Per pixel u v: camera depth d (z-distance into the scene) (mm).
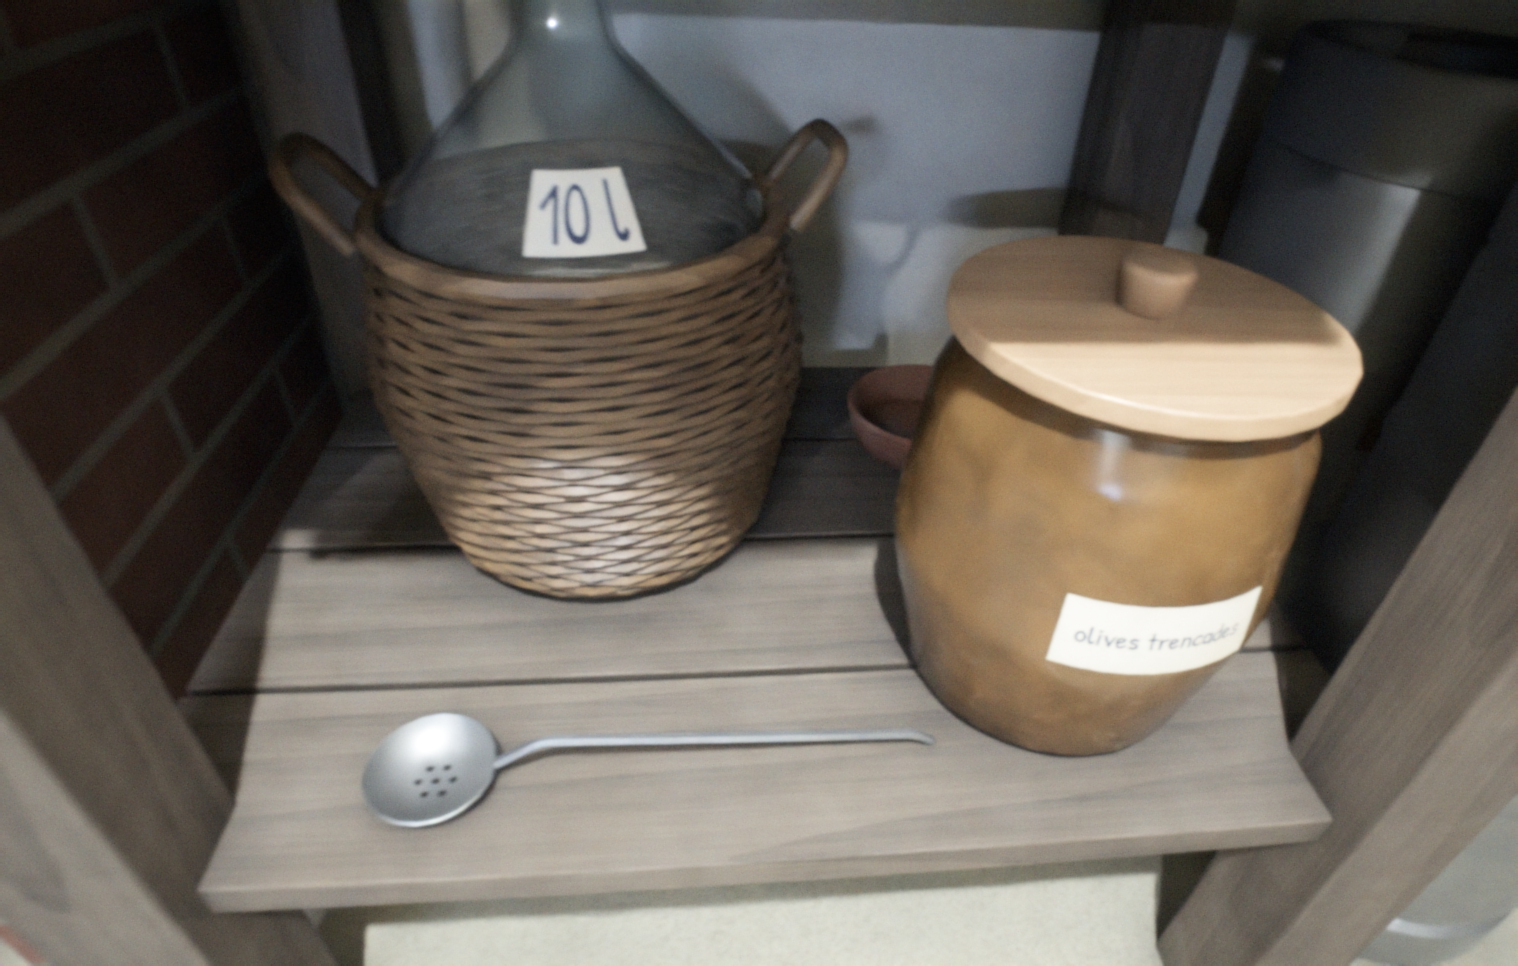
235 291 648
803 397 778
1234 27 731
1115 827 448
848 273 840
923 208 806
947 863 443
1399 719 410
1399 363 608
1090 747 465
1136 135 681
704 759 471
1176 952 613
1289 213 618
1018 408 377
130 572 521
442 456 483
